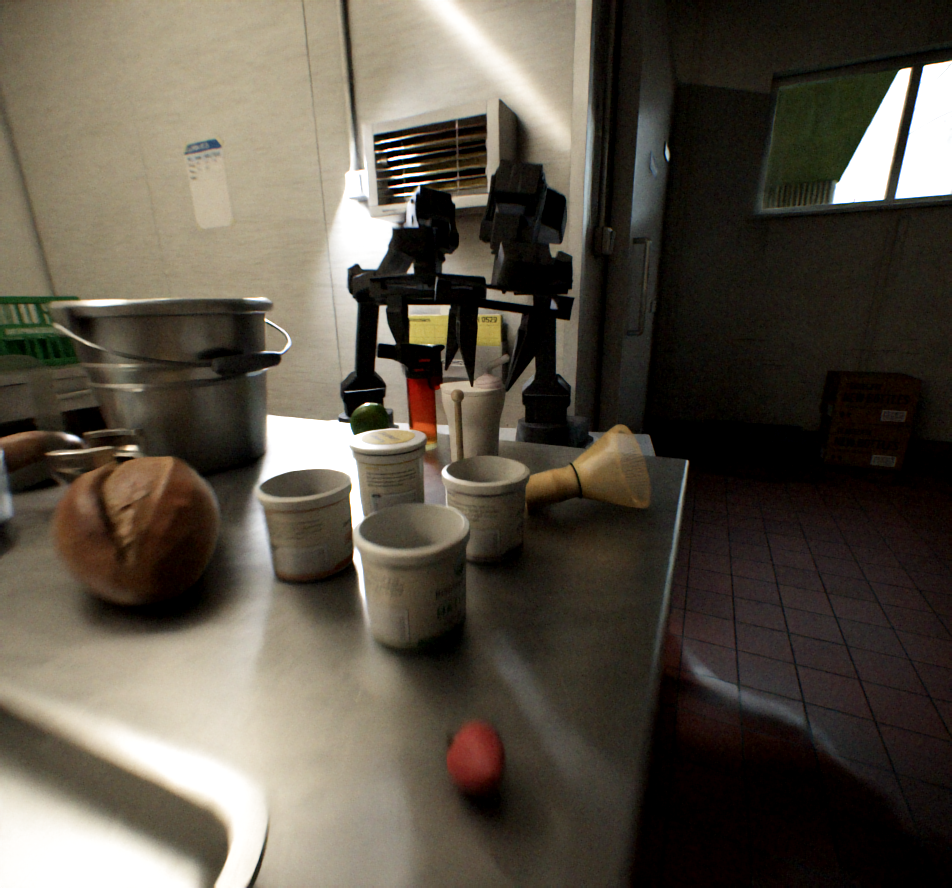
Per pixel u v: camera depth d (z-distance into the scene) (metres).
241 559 0.377
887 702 1.304
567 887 0.163
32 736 0.201
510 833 0.180
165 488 0.329
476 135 1.318
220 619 0.305
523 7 1.303
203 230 2.001
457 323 0.559
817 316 3.247
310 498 0.323
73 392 2.125
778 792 1.074
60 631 0.297
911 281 3.001
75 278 2.447
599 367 1.858
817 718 1.259
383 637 0.275
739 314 3.431
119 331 0.488
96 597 0.331
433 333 1.647
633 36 1.512
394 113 1.531
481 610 0.309
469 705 0.237
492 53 1.366
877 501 2.561
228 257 1.985
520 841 0.177
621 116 1.584
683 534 2.246
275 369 2.051
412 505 0.309
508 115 1.331
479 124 1.307
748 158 3.165
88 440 0.494
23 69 2.178
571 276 0.755
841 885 0.903
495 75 1.379
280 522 0.328
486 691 0.245
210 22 1.714
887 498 2.596
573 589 0.330
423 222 0.645
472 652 0.272
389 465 0.416
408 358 0.609
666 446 3.571
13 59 2.187
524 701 0.239
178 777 0.171
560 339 1.513
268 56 1.657
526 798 0.192
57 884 0.165
